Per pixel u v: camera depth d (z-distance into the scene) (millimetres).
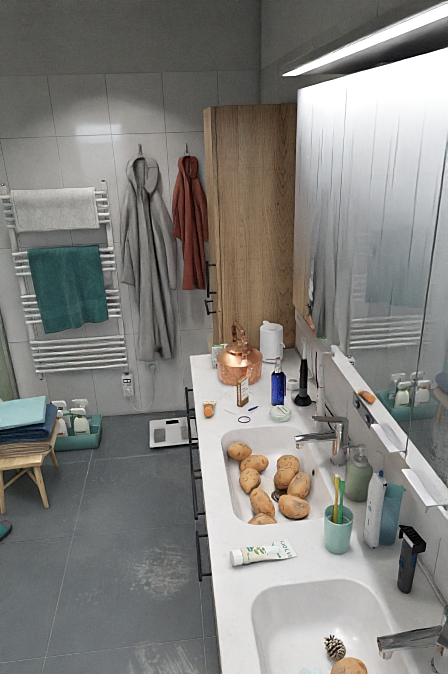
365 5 1283
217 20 2591
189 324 3225
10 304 3049
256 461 1637
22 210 2735
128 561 2272
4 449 2513
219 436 1678
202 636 1928
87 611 2043
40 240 2921
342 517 1195
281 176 2025
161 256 2945
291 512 1446
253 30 2626
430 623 1034
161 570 2220
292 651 1104
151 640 1919
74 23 2529
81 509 2592
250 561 1174
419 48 907
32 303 2968
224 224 2075
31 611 2051
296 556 1204
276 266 2170
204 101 2728
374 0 1228
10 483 2592
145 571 2218
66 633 1957
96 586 2153
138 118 2726
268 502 1455
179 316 3197
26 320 3016
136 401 3402
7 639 1942
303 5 1829
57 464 2913
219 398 1910
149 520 2505
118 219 2922
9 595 2125
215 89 2711
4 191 2730
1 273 2971
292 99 2064
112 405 3394
